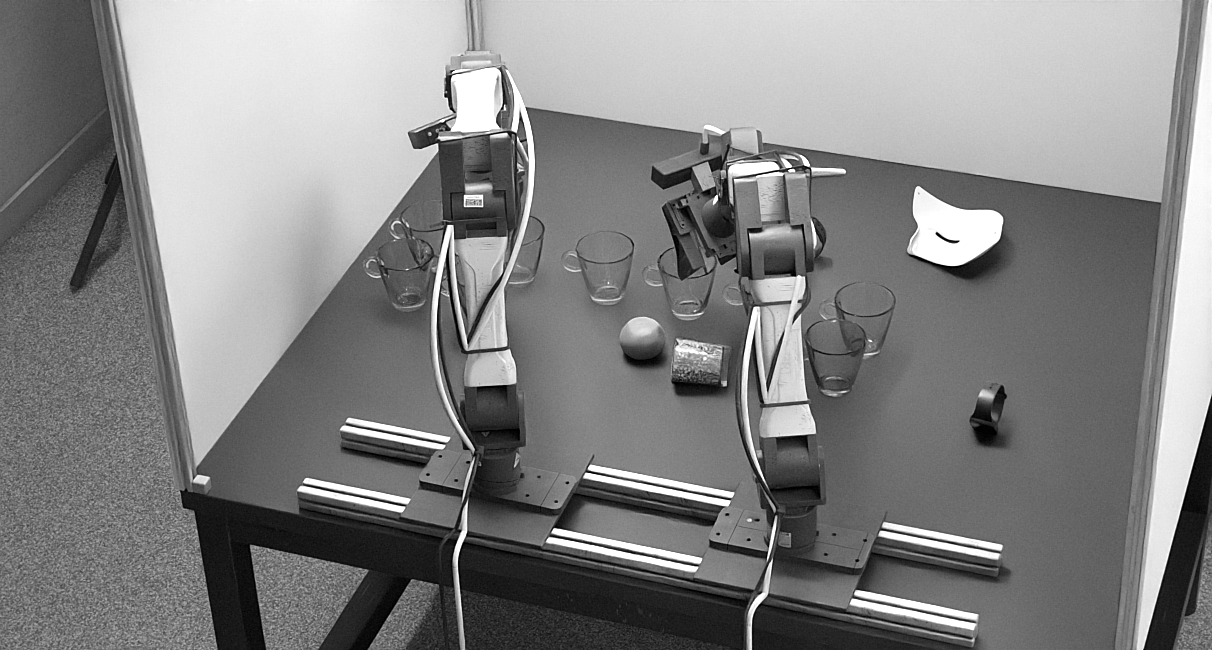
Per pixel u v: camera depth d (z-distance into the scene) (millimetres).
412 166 3982
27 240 5304
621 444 3436
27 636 4300
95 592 4385
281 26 3454
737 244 3148
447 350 3629
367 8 3717
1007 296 3683
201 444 3435
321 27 3577
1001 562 3200
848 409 3480
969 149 3932
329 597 4351
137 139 3085
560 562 3243
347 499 3315
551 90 4141
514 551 3259
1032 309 3654
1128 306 3651
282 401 3546
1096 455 3377
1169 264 2670
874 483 3348
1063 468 3357
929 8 3817
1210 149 2789
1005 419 3448
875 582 3188
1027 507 3295
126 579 4410
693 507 3302
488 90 3283
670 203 3509
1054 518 3275
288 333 3643
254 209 3470
